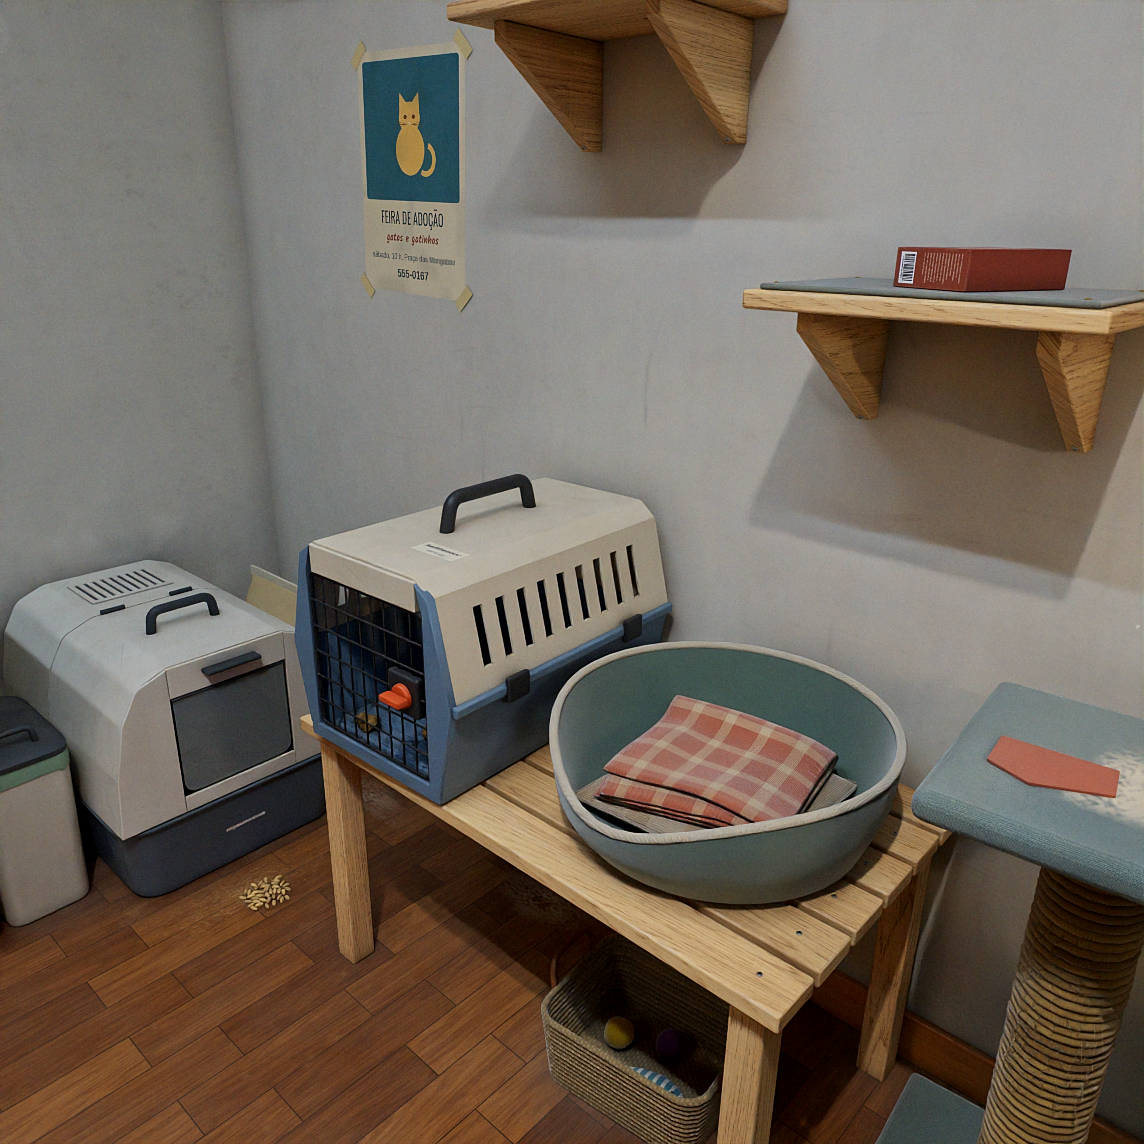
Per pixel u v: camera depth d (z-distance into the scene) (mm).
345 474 1796
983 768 791
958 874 1110
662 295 1191
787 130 1024
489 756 1090
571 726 1081
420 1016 1272
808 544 1137
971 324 745
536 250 1318
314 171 1624
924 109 923
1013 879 1063
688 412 1209
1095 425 884
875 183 974
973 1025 1148
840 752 1095
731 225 1100
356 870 1314
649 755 1026
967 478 985
